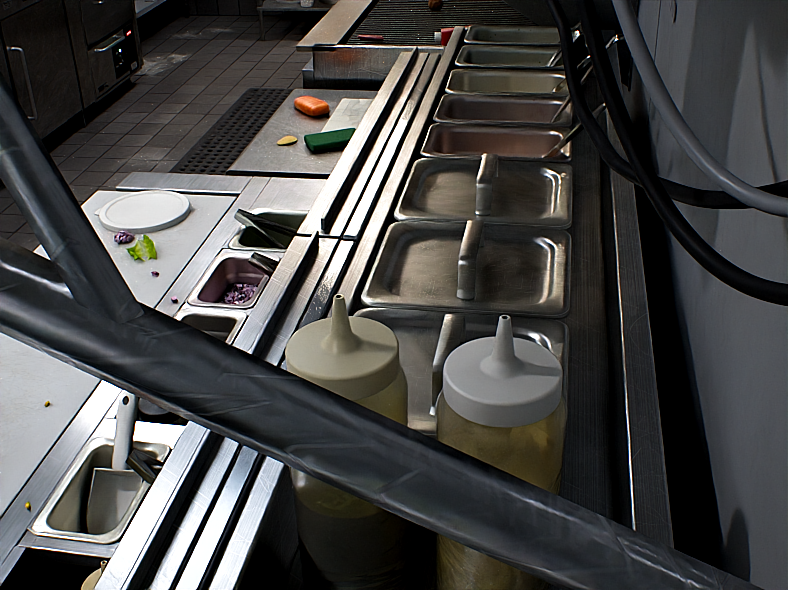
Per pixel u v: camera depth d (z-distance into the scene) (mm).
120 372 82
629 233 928
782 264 512
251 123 4731
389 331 568
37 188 76
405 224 907
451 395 523
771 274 536
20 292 81
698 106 857
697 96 867
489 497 84
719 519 638
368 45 2284
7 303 81
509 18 2485
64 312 81
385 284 813
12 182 76
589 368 870
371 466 84
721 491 638
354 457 84
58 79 4466
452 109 1232
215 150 4419
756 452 544
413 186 984
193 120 4829
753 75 618
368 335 564
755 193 286
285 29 6344
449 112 1218
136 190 1816
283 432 83
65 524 1066
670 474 887
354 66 2304
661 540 572
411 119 1267
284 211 1697
